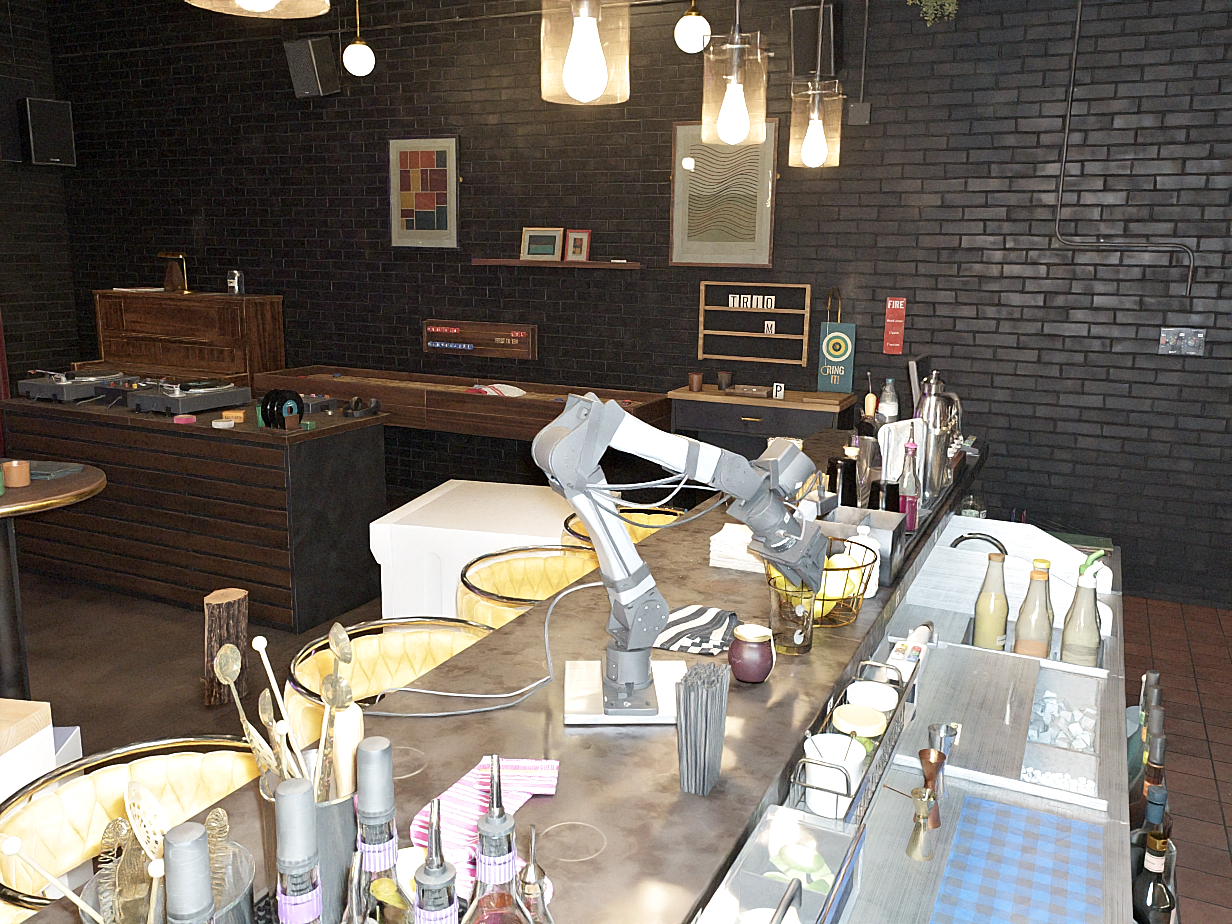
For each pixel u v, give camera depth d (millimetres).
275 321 7226
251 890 790
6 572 2818
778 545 1516
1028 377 5203
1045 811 1734
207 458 4554
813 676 1550
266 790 923
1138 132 4805
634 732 1363
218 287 7514
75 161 7654
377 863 772
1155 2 4687
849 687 1536
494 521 3115
